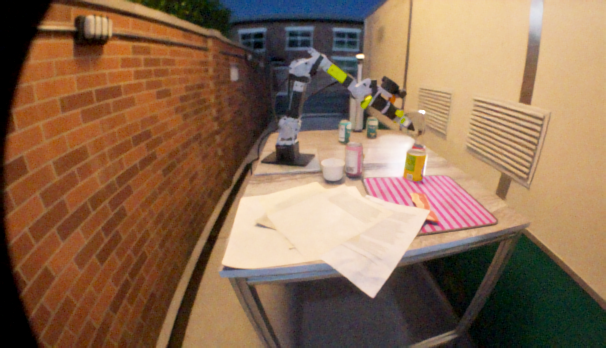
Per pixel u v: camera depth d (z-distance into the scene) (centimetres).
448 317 127.5
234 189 255.0
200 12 212.2
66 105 40.2
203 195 188.0
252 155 360.5
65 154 42.7
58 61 30.8
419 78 156.8
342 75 80.0
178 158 143.6
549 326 63.9
